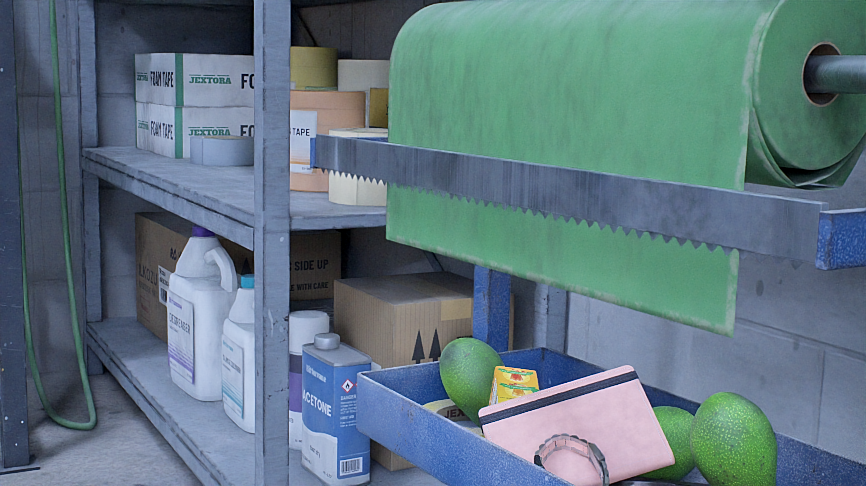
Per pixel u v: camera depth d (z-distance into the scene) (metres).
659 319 1.349
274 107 1.272
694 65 0.710
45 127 2.321
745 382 1.222
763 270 1.189
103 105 2.370
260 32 1.260
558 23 0.844
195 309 1.802
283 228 1.300
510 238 0.895
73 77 2.332
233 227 1.387
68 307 2.400
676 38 0.728
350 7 2.128
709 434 0.823
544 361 1.214
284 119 1.280
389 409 1.036
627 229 0.684
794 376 1.157
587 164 0.806
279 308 1.313
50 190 2.345
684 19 0.729
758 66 0.668
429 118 0.990
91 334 2.315
